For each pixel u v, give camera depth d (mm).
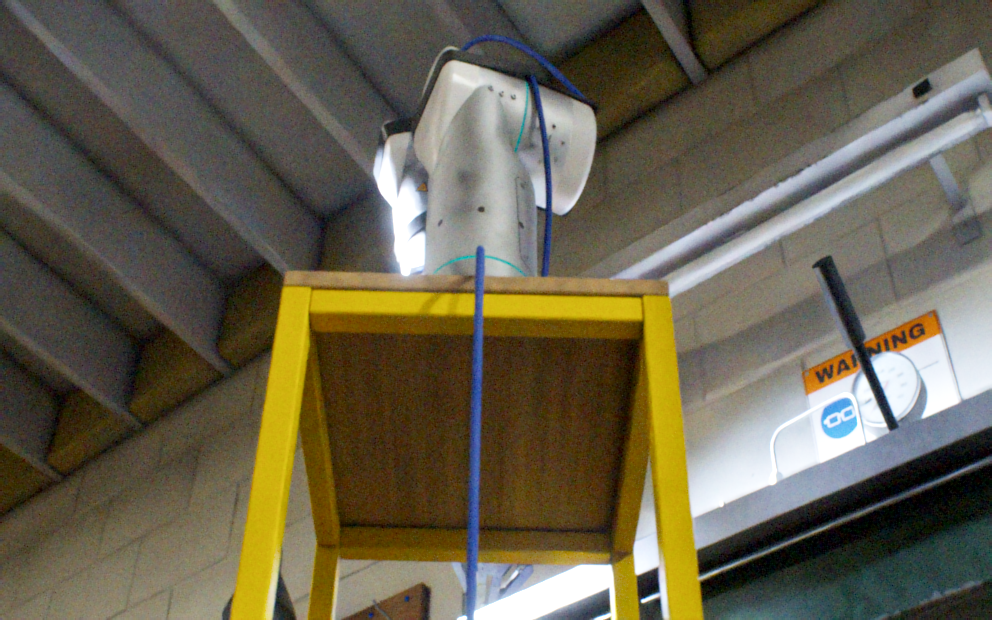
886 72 2413
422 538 1215
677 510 870
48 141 3159
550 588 1413
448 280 1002
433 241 1213
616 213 2737
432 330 994
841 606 1197
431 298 992
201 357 3473
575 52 3017
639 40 2857
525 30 2976
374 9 2943
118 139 3227
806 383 2151
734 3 2692
